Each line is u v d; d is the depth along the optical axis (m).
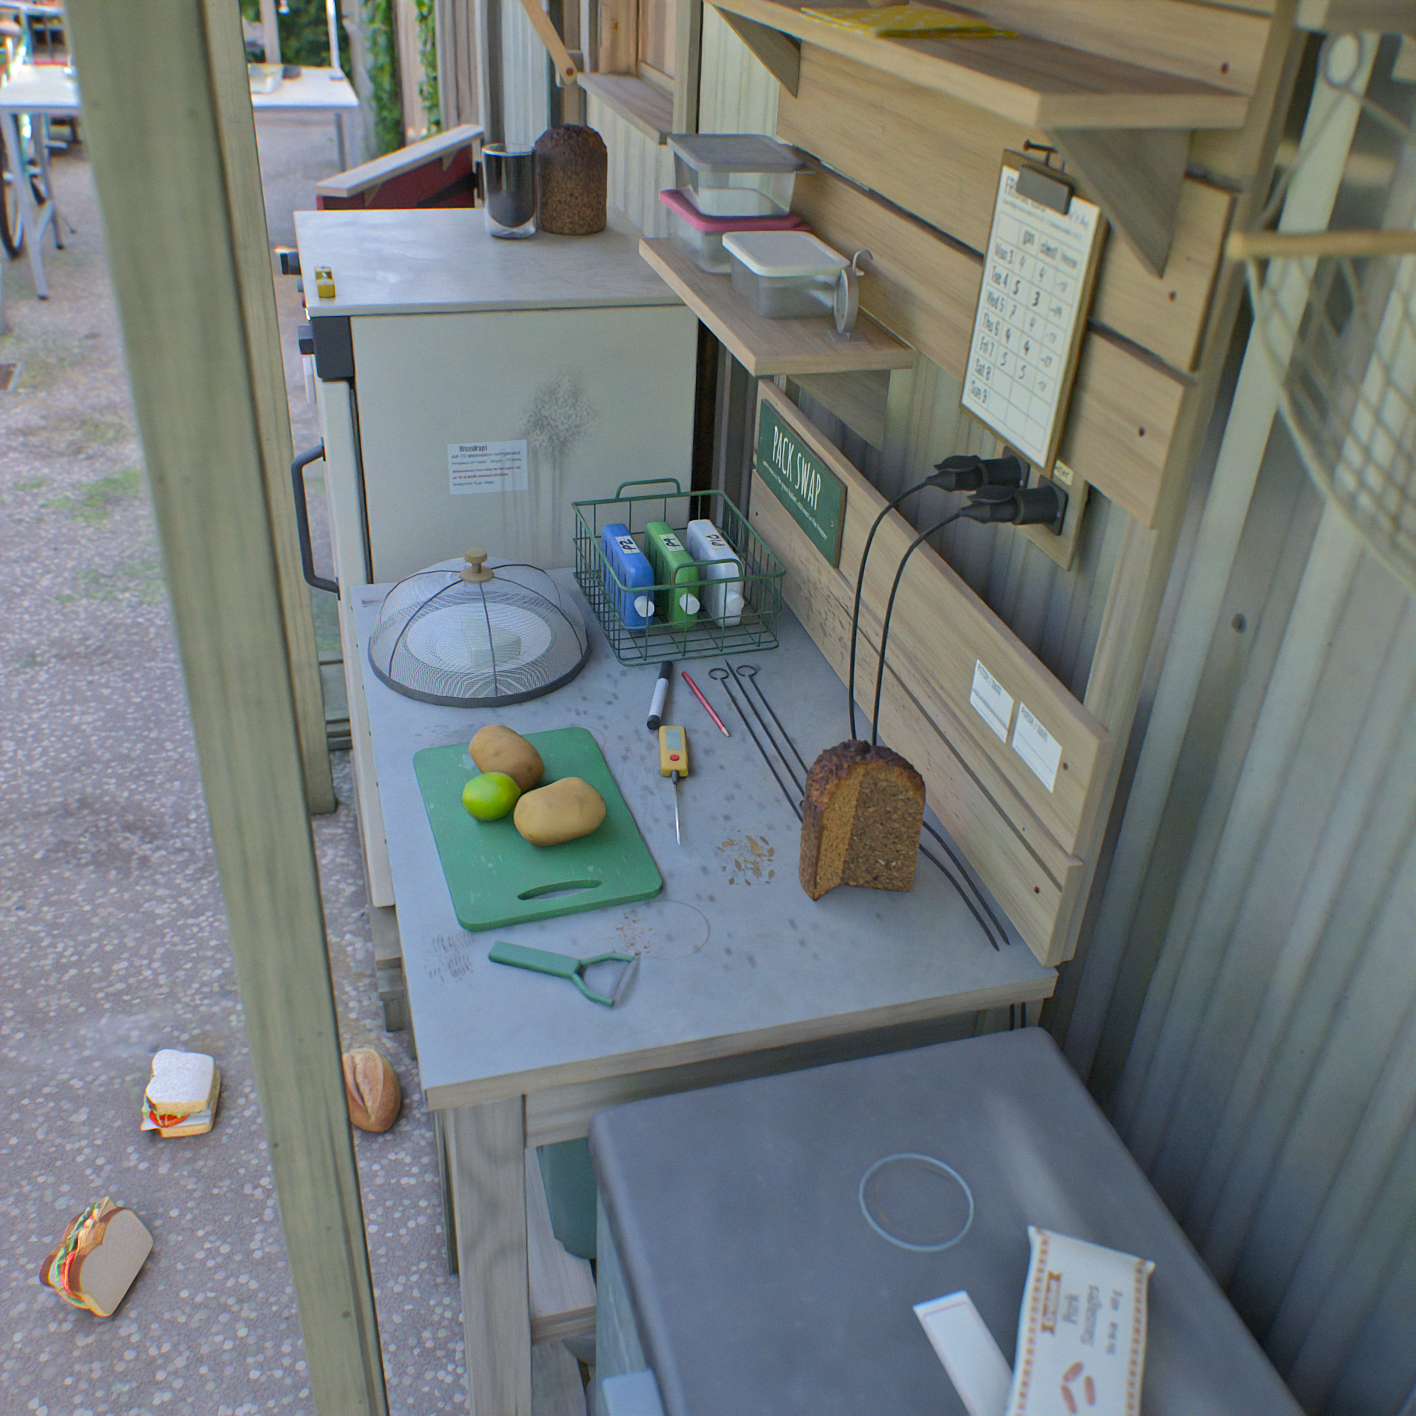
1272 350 0.616
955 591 1.339
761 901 1.326
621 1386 0.911
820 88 1.528
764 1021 1.190
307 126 9.188
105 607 3.484
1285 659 1.039
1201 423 0.995
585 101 3.163
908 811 1.295
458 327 1.801
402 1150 2.093
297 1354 1.806
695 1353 0.917
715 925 1.293
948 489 1.338
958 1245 0.998
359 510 1.898
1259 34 0.846
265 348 2.282
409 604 1.775
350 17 9.434
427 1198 2.021
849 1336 0.932
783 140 1.972
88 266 6.103
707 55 2.245
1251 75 0.857
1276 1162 1.148
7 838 2.684
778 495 1.790
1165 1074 1.272
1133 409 1.018
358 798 2.574
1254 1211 1.183
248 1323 1.840
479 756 1.427
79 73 0.623
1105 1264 0.954
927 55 0.955
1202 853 1.160
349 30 9.362
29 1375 1.765
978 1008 1.253
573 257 1.996
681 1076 1.204
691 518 2.117
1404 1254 1.015
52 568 3.650
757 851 1.391
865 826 1.312
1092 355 1.063
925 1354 0.924
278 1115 0.993
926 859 1.394
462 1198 1.193
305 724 2.675
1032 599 1.416
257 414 0.763
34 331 5.306
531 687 1.641
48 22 9.581
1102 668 1.131
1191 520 1.125
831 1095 1.113
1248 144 0.875
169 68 0.632
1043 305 1.098
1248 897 1.146
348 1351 1.157
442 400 1.847
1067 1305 0.925
